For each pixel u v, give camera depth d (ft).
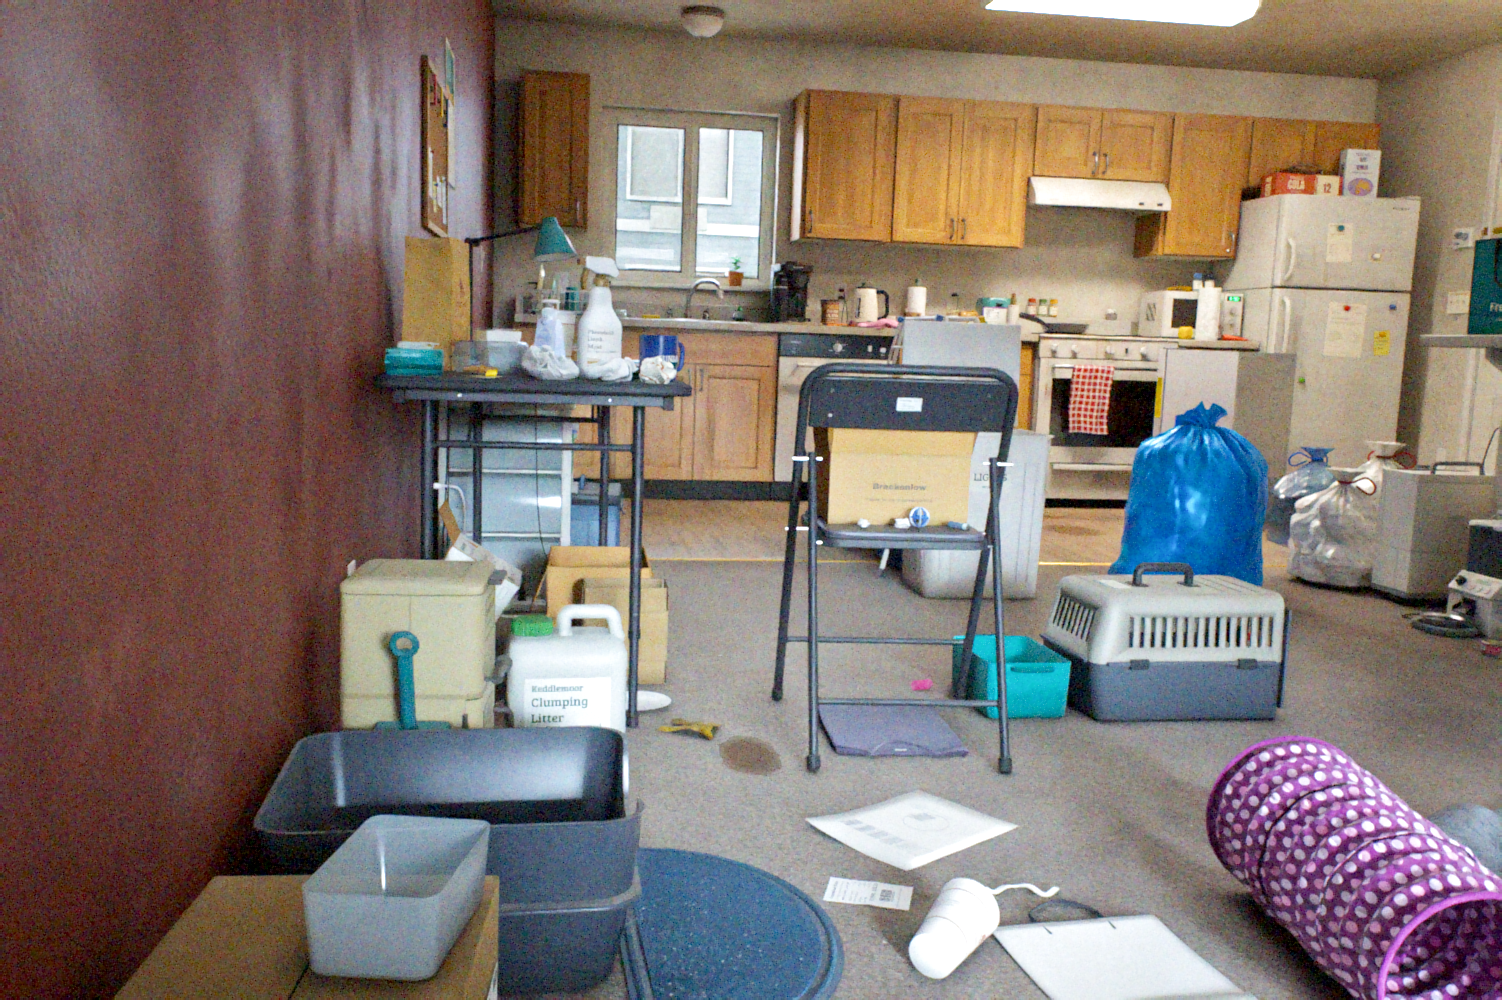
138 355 3.926
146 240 3.986
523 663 7.515
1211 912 6.326
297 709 6.373
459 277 9.448
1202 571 14.418
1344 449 22.585
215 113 4.739
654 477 21.331
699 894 6.238
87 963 3.611
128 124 3.815
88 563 3.545
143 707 4.033
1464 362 21.900
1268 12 19.904
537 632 7.657
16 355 3.066
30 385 3.147
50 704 3.305
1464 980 5.422
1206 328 22.558
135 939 4.012
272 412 5.713
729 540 17.419
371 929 3.718
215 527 4.816
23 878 3.168
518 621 7.684
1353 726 9.645
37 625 3.214
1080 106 22.550
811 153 21.910
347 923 3.749
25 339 3.115
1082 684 9.604
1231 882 6.696
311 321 6.549
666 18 21.496
